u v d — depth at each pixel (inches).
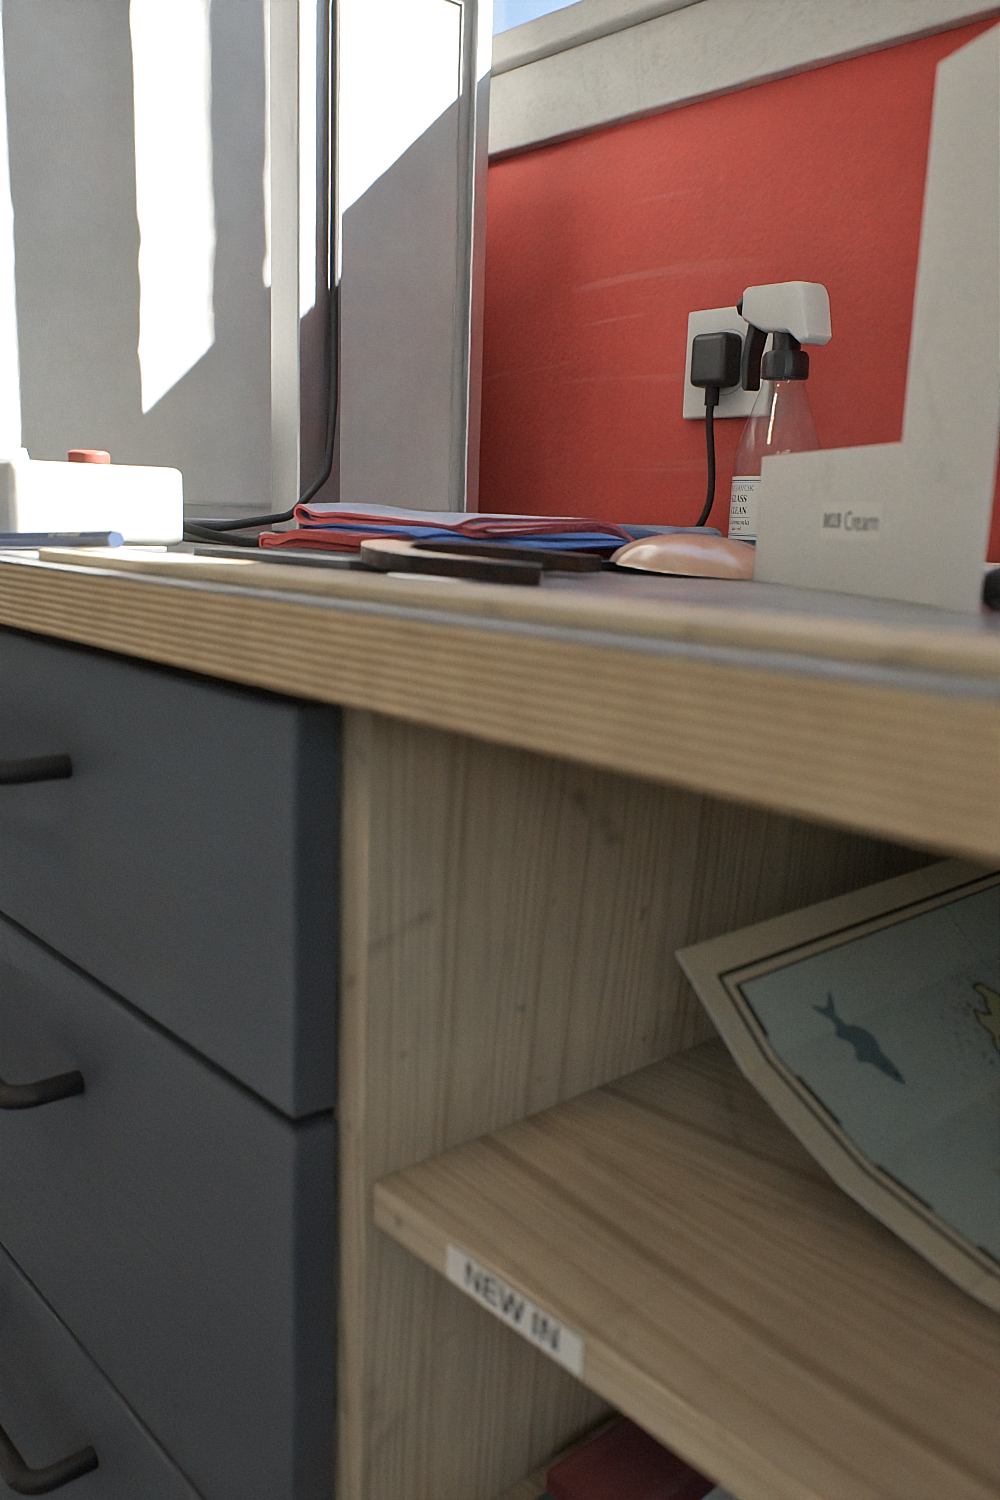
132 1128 19.72
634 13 37.56
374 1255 16.50
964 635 9.70
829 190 34.45
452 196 39.47
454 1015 16.77
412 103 37.85
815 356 35.35
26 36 30.04
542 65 41.36
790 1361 13.01
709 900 20.39
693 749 9.61
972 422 15.23
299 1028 15.57
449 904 16.35
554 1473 18.85
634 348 40.39
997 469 31.71
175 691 16.95
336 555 22.18
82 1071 21.07
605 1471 18.93
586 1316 13.63
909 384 16.70
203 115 33.43
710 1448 12.13
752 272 36.64
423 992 16.30
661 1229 15.35
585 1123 17.98
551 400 43.50
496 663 11.26
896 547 17.07
